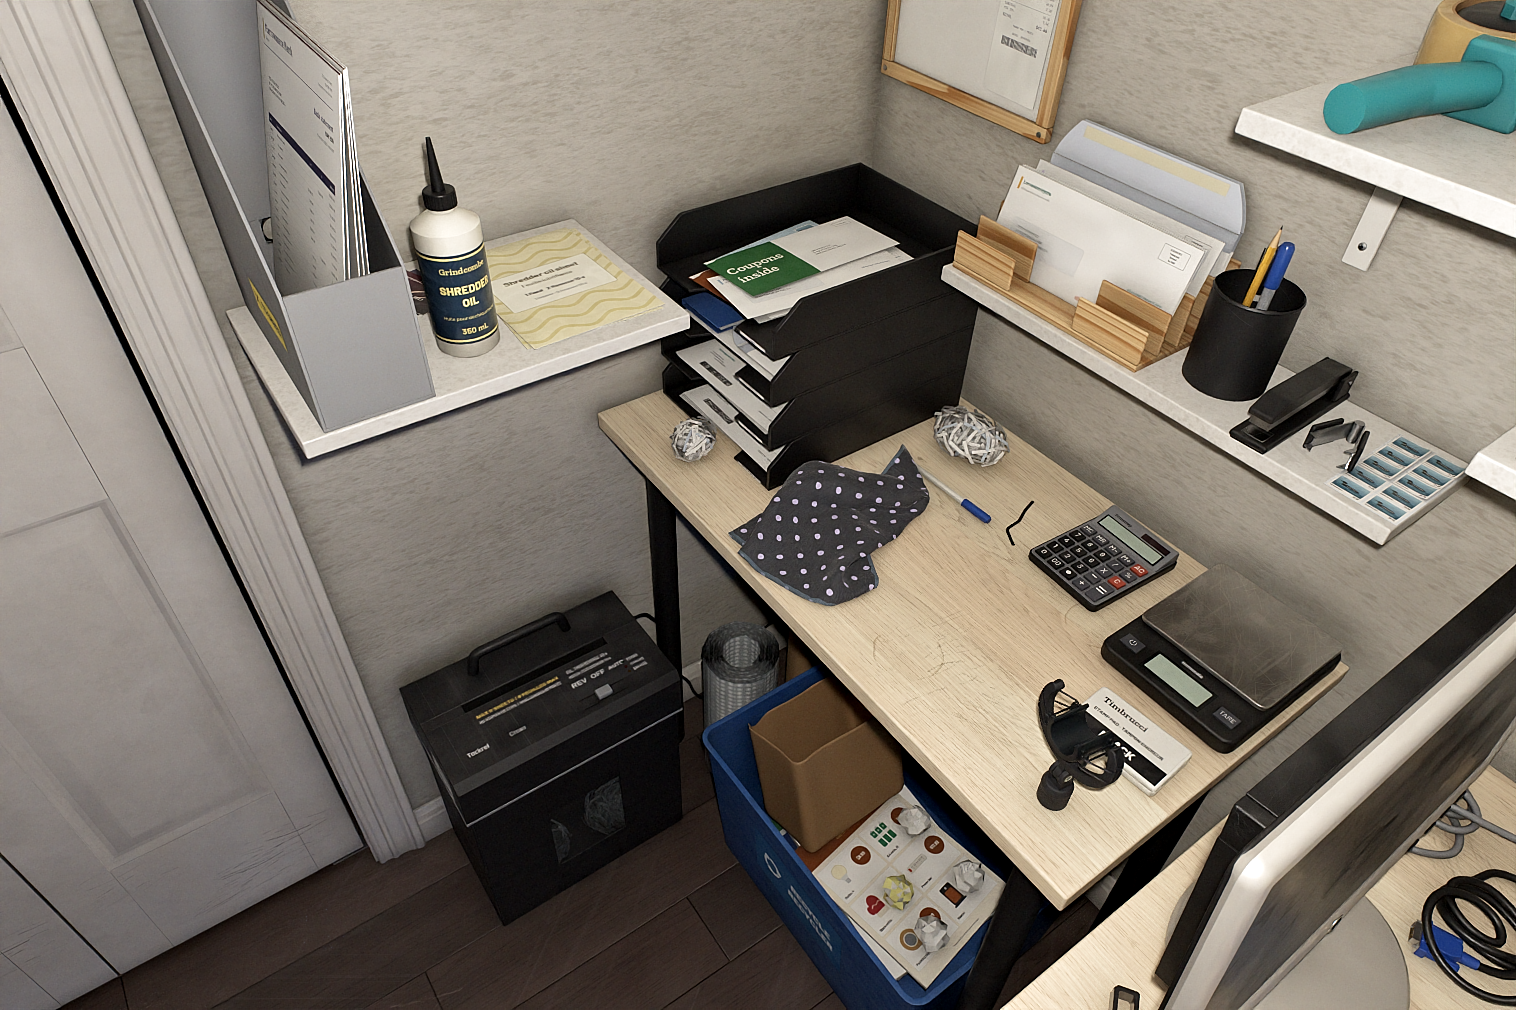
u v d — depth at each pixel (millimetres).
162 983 1471
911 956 1432
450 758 1306
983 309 1312
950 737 955
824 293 1076
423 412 877
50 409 964
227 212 807
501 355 931
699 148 1201
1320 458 879
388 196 1010
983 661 1027
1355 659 1050
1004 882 1521
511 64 1008
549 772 1367
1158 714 983
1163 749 933
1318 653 1003
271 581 1178
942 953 1436
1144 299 988
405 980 1484
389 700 1427
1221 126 951
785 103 1238
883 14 1250
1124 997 771
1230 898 470
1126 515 1169
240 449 1060
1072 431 1263
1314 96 709
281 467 1113
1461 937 796
